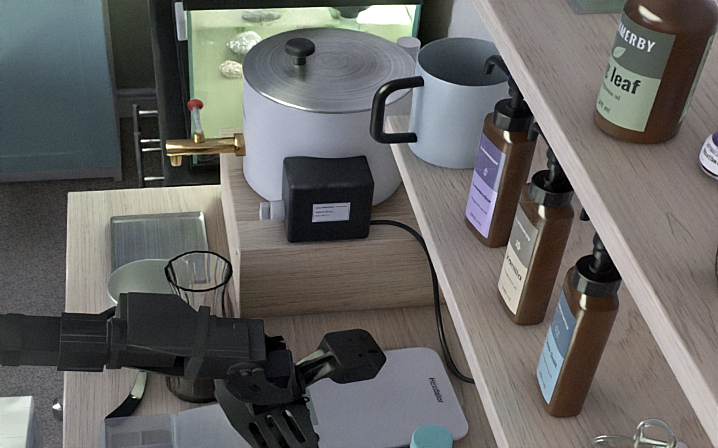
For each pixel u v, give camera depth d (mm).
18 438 1224
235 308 1400
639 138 633
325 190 1243
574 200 1026
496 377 848
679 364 517
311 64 1284
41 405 2201
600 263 730
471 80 1077
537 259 837
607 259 722
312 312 1397
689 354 509
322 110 1228
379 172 1323
